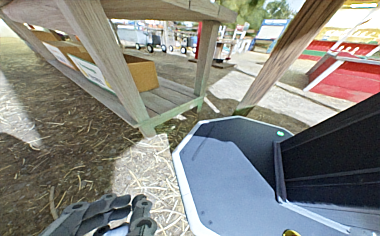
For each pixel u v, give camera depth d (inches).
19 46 98.60
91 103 35.54
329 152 8.47
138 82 26.08
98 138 24.69
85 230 3.97
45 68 58.30
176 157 12.91
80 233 3.85
